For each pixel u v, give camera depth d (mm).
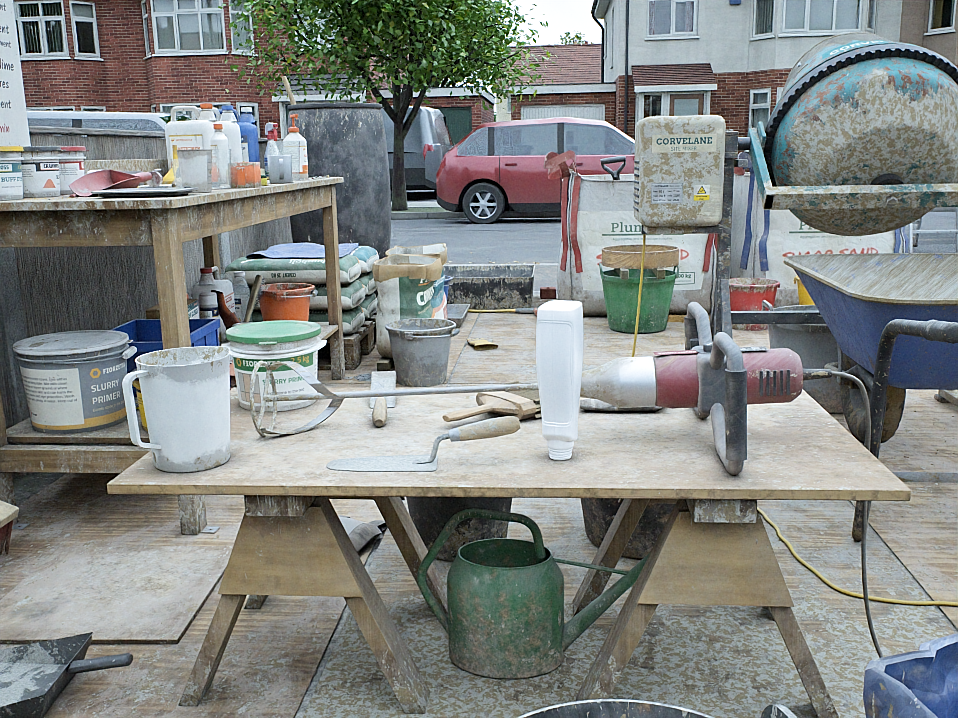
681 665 1743
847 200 2821
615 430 1682
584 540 2309
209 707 1642
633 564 2170
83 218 2243
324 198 3713
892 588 2027
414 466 1507
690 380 1576
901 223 2975
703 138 2950
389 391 1672
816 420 1717
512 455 1556
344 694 1673
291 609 1990
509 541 1801
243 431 1724
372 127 4997
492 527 2201
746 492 1385
